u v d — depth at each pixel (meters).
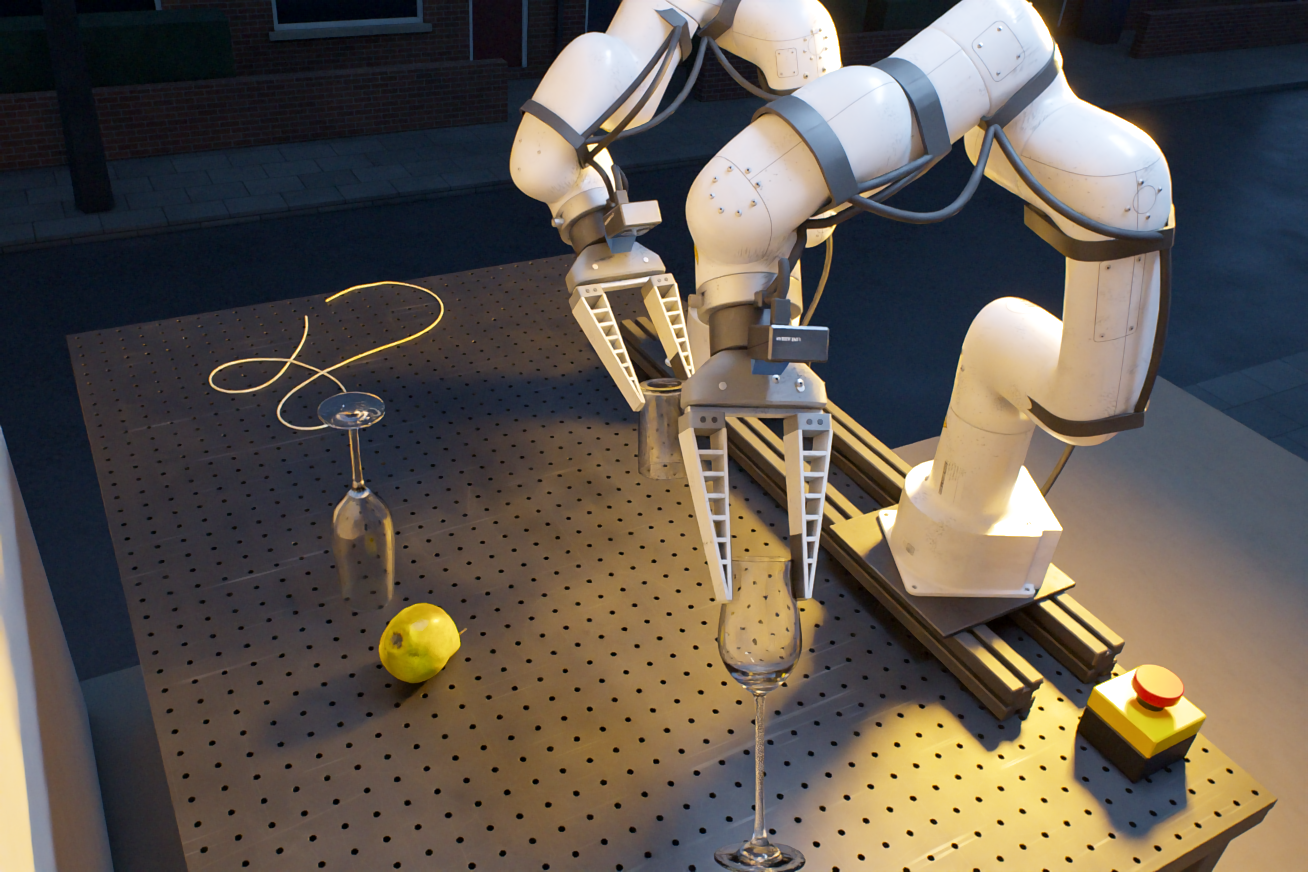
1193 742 0.982
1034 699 0.994
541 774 0.904
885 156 0.732
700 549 1.161
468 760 0.910
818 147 0.709
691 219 0.742
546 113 1.054
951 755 0.950
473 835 0.851
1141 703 0.940
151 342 1.441
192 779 0.876
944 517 1.035
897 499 1.231
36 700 1.145
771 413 0.781
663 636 1.048
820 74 1.064
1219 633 2.172
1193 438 2.785
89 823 1.385
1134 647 2.122
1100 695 0.950
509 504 1.208
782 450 1.257
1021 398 0.916
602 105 1.053
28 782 0.945
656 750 0.933
